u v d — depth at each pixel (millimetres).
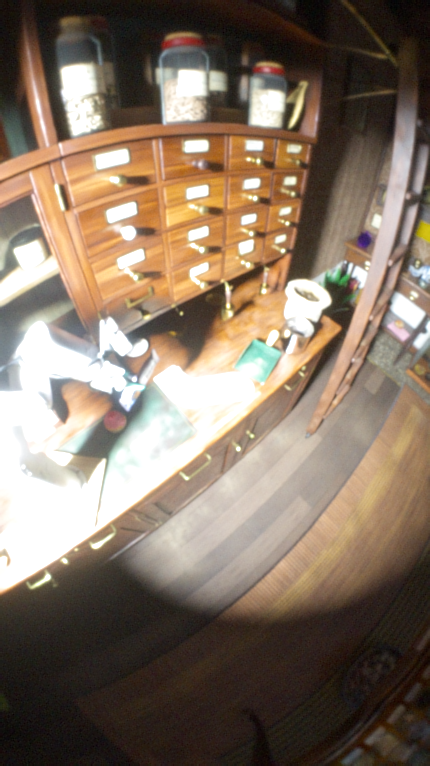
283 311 996
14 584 452
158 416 741
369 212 1650
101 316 561
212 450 858
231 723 608
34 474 408
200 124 346
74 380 824
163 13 161
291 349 841
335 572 1115
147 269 562
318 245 1517
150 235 501
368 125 859
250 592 1106
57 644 878
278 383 795
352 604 981
